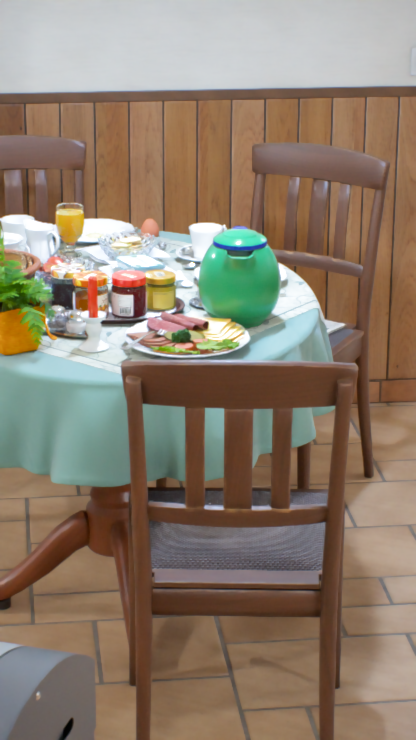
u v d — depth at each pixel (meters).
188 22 4.645
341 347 4.211
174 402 2.814
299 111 4.765
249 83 4.724
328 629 3.008
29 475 4.577
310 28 4.691
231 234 3.385
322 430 4.895
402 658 3.643
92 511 3.792
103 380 3.138
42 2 4.578
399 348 5.053
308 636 3.734
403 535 4.227
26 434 3.214
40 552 3.817
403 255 4.951
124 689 3.517
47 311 3.225
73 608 3.855
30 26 4.597
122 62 4.661
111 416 3.122
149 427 3.153
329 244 4.912
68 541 3.815
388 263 4.954
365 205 4.884
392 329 5.029
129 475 3.168
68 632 3.749
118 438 3.132
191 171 4.786
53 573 4.021
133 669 3.510
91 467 3.112
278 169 4.417
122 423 3.135
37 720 2.009
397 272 4.967
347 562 4.083
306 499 3.304
